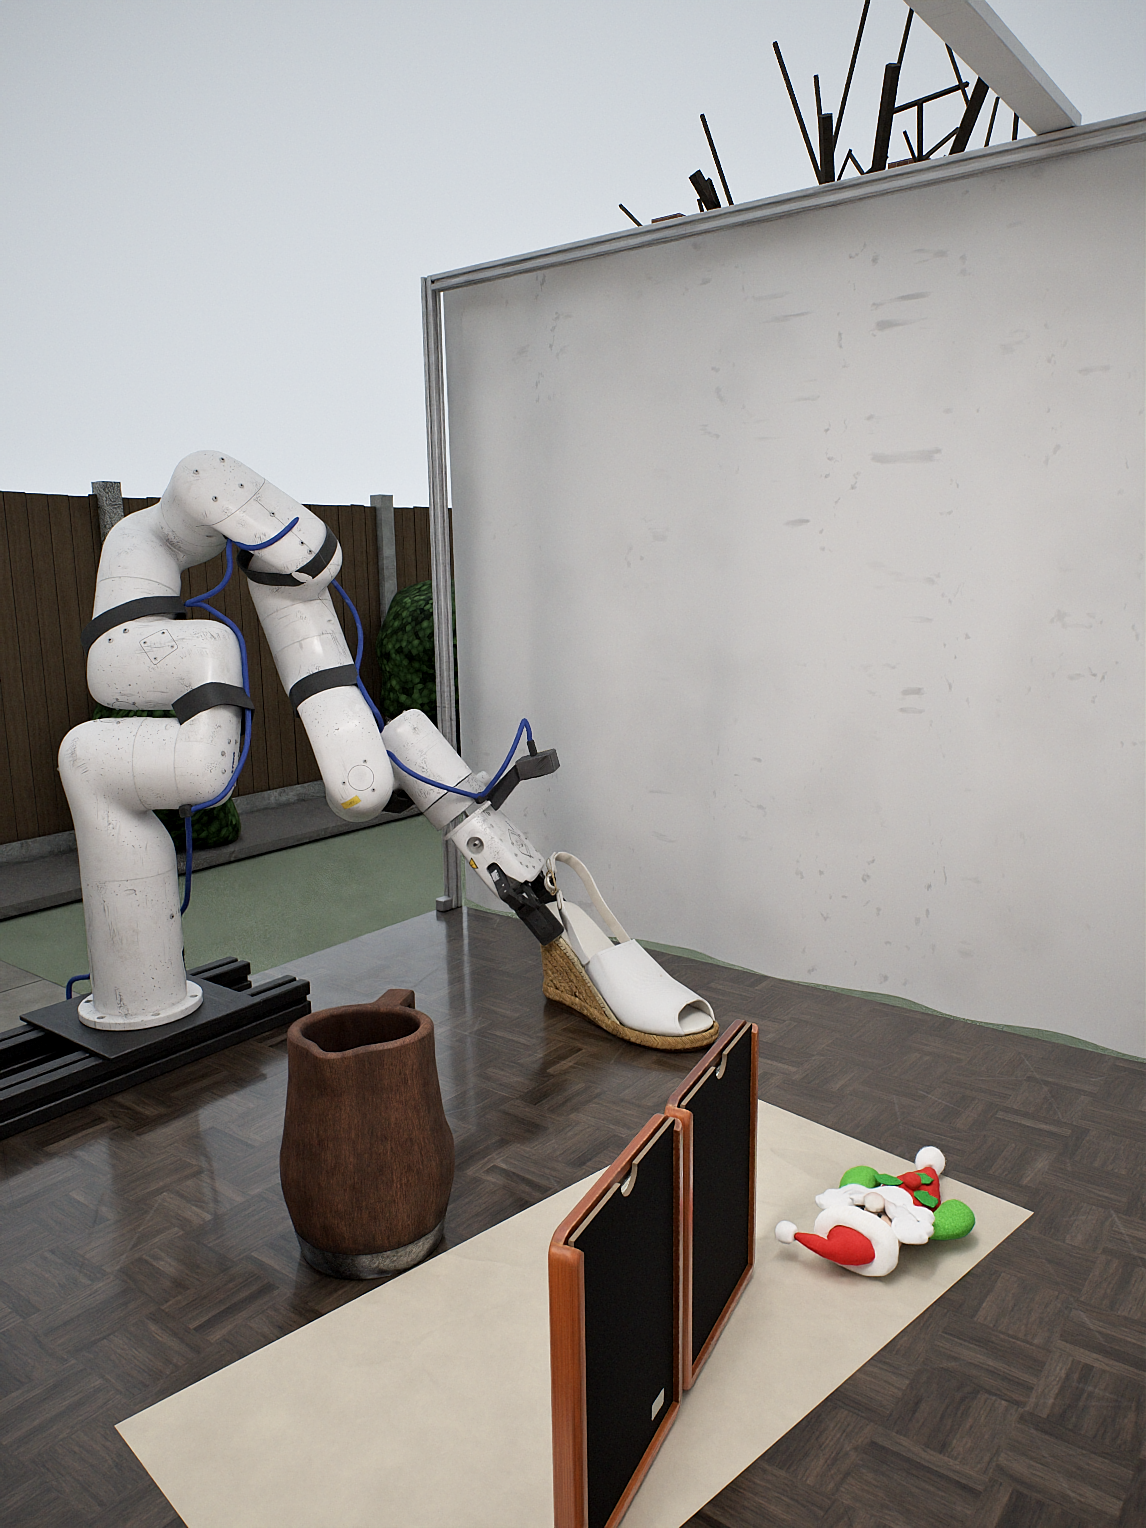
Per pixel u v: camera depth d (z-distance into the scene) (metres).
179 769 1.114
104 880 1.137
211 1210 0.909
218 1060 1.186
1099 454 1.106
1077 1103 1.062
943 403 1.184
